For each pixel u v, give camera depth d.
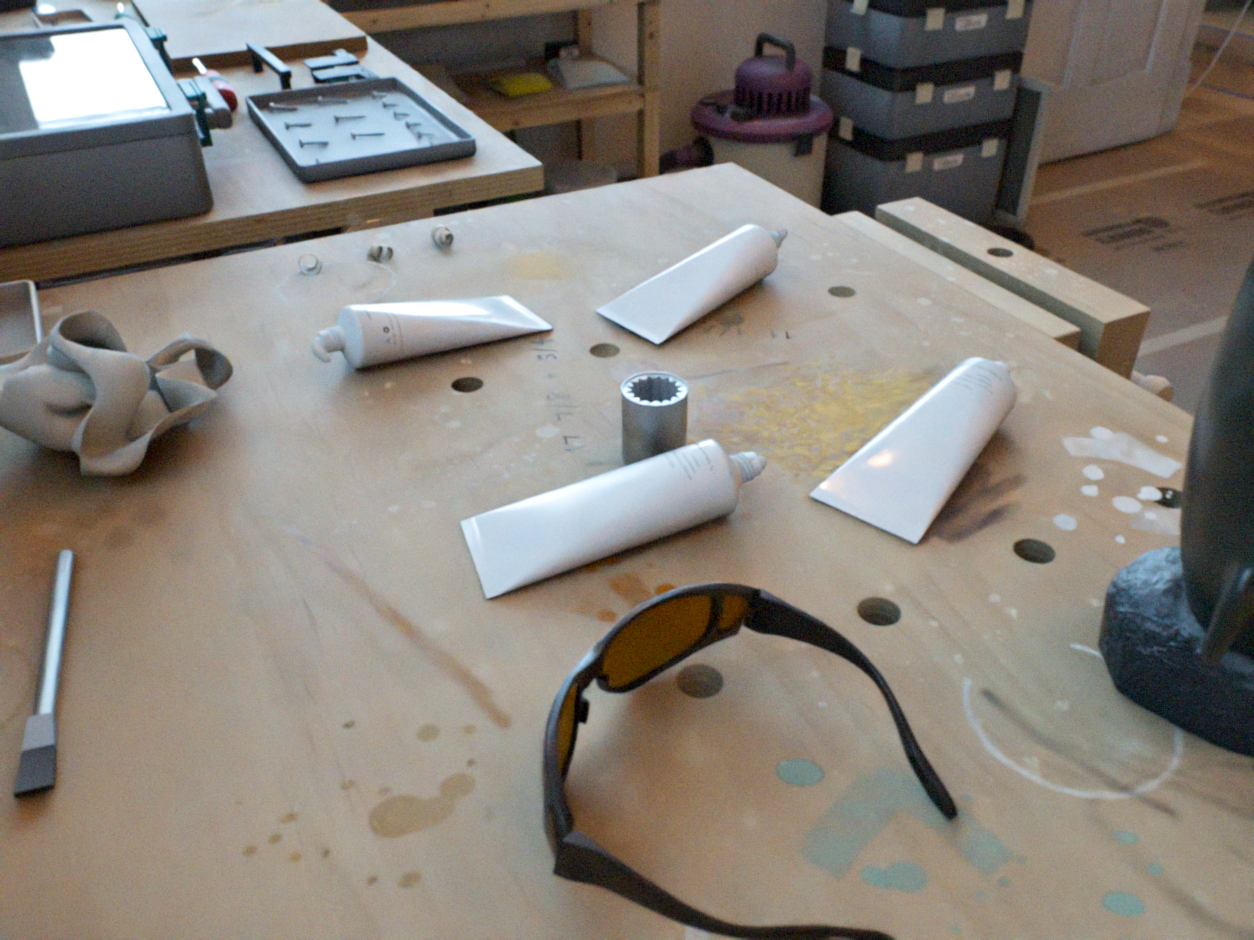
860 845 0.392
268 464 0.602
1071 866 0.385
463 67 2.561
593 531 0.518
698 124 2.755
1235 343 0.319
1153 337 2.551
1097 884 0.379
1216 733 0.426
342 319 0.674
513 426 0.633
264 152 1.052
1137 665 0.440
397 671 0.468
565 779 0.416
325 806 0.410
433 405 0.653
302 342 0.722
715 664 0.470
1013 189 3.110
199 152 0.892
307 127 1.105
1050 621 0.491
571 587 0.513
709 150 2.751
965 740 0.433
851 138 2.922
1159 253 2.957
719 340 0.720
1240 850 0.390
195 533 0.550
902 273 0.805
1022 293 0.797
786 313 0.752
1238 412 0.322
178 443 0.621
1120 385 0.666
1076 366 0.686
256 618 0.497
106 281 0.806
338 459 0.605
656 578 0.518
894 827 0.399
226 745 0.435
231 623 0.494
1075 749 0.429
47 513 0.566
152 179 0.880
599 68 2.516
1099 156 3.628
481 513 0.562
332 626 0.492
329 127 1.104
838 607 0.500
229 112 1.010
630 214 0.909
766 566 0.525
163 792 0.416
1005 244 0.849
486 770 0.423
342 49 1.376
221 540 0.545
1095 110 3.537
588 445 0.615
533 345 0.716
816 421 0.634
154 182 0.882
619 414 0.643
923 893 0.377
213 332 0.736
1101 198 3.305
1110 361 0.762
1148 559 0.453
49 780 0.413
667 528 0.529
